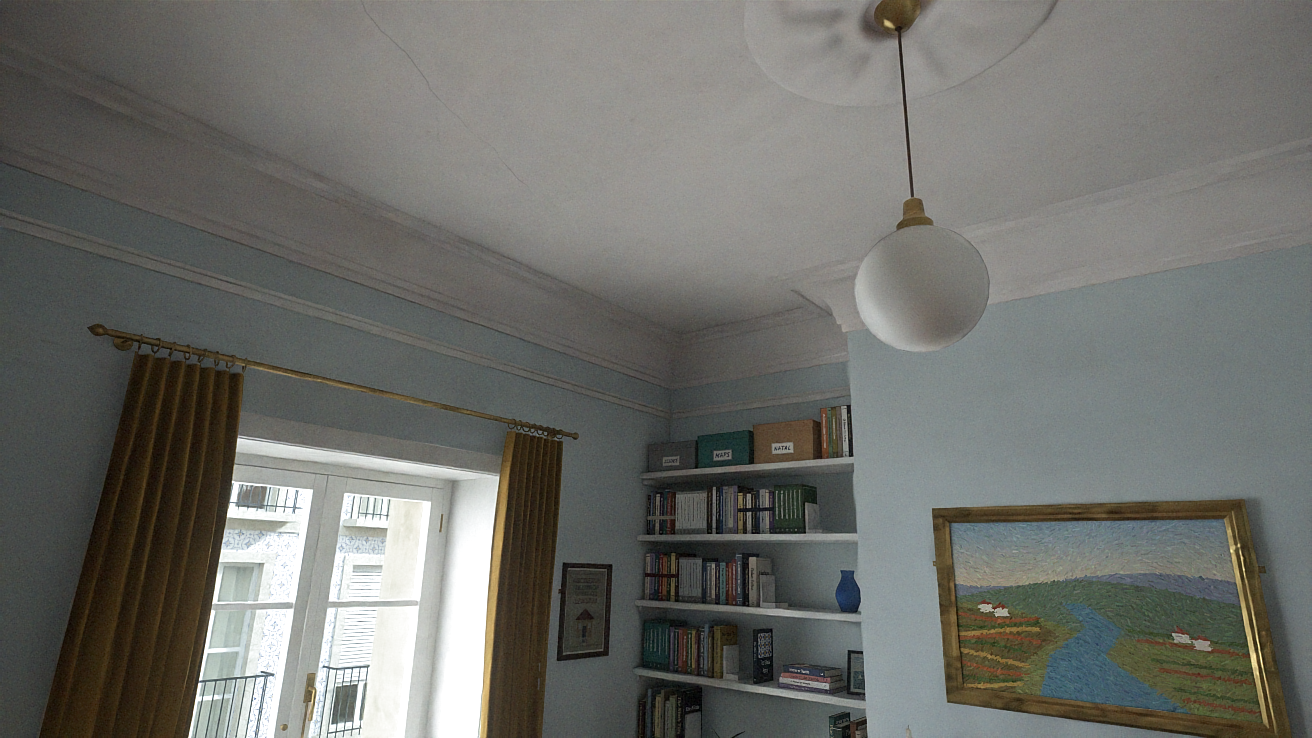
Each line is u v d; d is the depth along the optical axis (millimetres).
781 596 3351
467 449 2916
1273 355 2110
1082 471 2351
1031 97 1845
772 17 1576
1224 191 2178
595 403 3563
